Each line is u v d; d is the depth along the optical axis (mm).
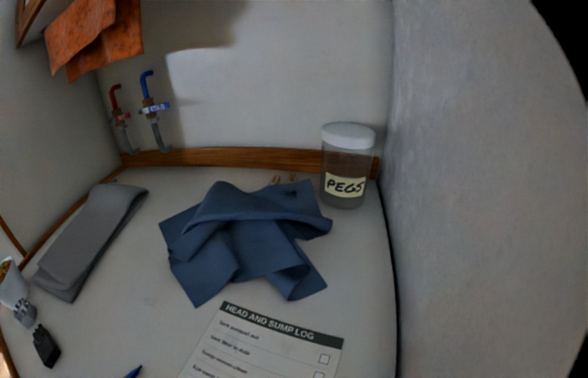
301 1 228
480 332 62
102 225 339
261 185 416
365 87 301
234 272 247
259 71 340
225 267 246
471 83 76
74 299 233
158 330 205
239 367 172
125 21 191
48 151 341
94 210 381
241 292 241
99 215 365
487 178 78
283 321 208
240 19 276
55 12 127
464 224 104
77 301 231
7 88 160
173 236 325
